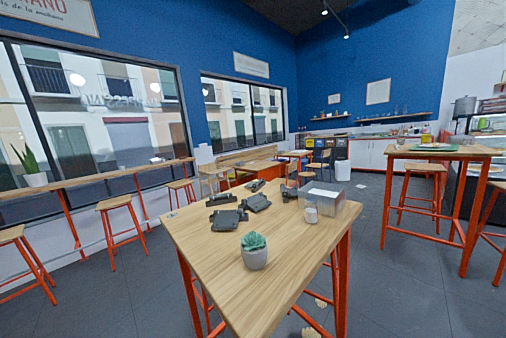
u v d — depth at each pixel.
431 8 3.118
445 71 3.161
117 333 1.177
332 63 4.503
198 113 2.990
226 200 0.727
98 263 1.916
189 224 0.590
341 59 4.334
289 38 4.839
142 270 1.736
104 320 1.275
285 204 0.662
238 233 0.505
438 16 3.081
